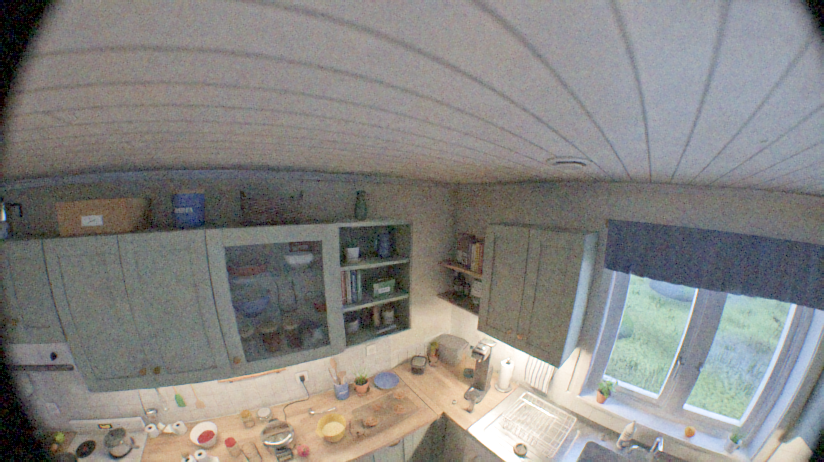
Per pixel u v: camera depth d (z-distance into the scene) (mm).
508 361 1530
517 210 1574
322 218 1351
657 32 116
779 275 358
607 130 385
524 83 274
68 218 326
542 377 1346
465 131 522
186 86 206
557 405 1278
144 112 227
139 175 665
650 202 900
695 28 89
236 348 813
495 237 1356
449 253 2050
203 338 723
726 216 595
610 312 1164
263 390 1149
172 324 634
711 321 690
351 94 330
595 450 909
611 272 1072
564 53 192
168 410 735
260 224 910
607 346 1183
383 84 302
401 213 1701
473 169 1103
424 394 1503
